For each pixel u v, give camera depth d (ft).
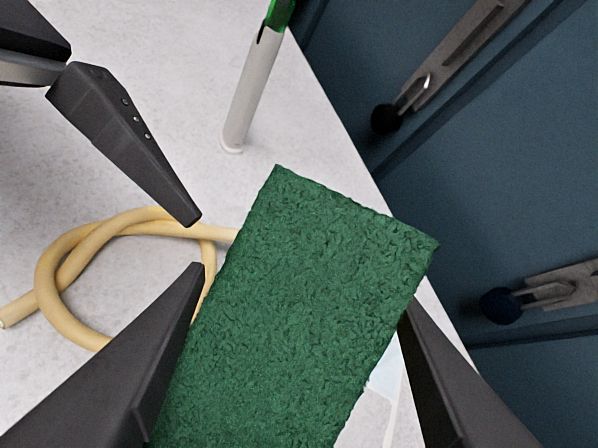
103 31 1.182
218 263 0.985
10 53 0.335
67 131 0.958
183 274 0.342
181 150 1.104
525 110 1.169
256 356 0.336
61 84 0.405
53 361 0.714
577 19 0.988
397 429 1.000
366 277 0.323
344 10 1.733
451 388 0.257
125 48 1.192
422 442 1.017
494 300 1.338
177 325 0.286
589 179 1.066
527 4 1.080
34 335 0.719
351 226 0.329
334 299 0.327
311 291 0.332
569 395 1.281
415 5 1.405
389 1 1.502
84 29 1.149
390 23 1.528
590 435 1.250
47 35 0.370
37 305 0.713
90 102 0.411
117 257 0.868
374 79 1.688
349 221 0.328
